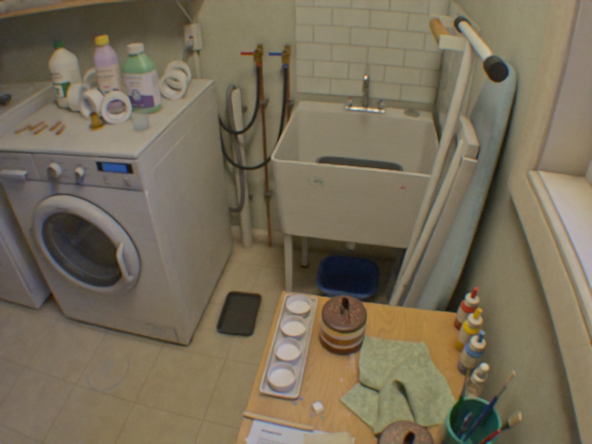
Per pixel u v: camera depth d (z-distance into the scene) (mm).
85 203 1407
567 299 434
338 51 1699
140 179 1309
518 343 592
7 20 1873
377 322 833
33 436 1458
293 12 1642
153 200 1400
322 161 1786
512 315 639
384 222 1493
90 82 1861
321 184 1443
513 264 668
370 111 1739
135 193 1355
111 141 1329
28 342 1843
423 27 1562
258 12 1669
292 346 783
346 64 1726
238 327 1945
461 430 507
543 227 533
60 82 1531
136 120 1457
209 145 1833
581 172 581
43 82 1941
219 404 1630
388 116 1708
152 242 1478
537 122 581
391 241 1543
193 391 1676
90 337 1887
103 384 1686
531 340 545
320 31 1663
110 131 1393
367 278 2154
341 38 1663
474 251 936
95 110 1440
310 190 1469
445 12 1505
